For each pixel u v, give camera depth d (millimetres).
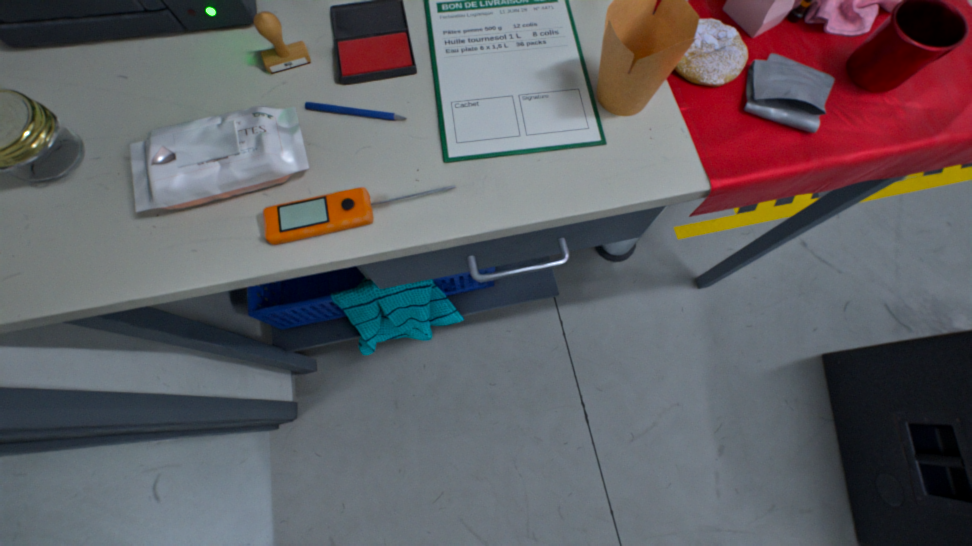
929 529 1069
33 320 500
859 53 611
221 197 533
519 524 1246
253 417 1080
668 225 1568
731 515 1268
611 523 1253
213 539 1219
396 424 1326
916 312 1484
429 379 1372
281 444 1300
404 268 621
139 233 530
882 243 1565
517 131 586
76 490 1253
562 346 1417
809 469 1314
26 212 535
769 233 1108
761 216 1589
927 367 1092
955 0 683
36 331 609
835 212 934
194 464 1278
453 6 657
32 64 605
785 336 1445
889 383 1184
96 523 1228
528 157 578
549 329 1434
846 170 601
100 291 505
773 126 602
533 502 1266
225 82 606
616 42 497
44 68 603
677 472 1301
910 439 1126
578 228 623
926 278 1525
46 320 507
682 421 1349
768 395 1381
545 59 628
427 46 636
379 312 1098
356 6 652
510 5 660
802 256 1541
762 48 647
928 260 1547
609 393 1372
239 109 592
